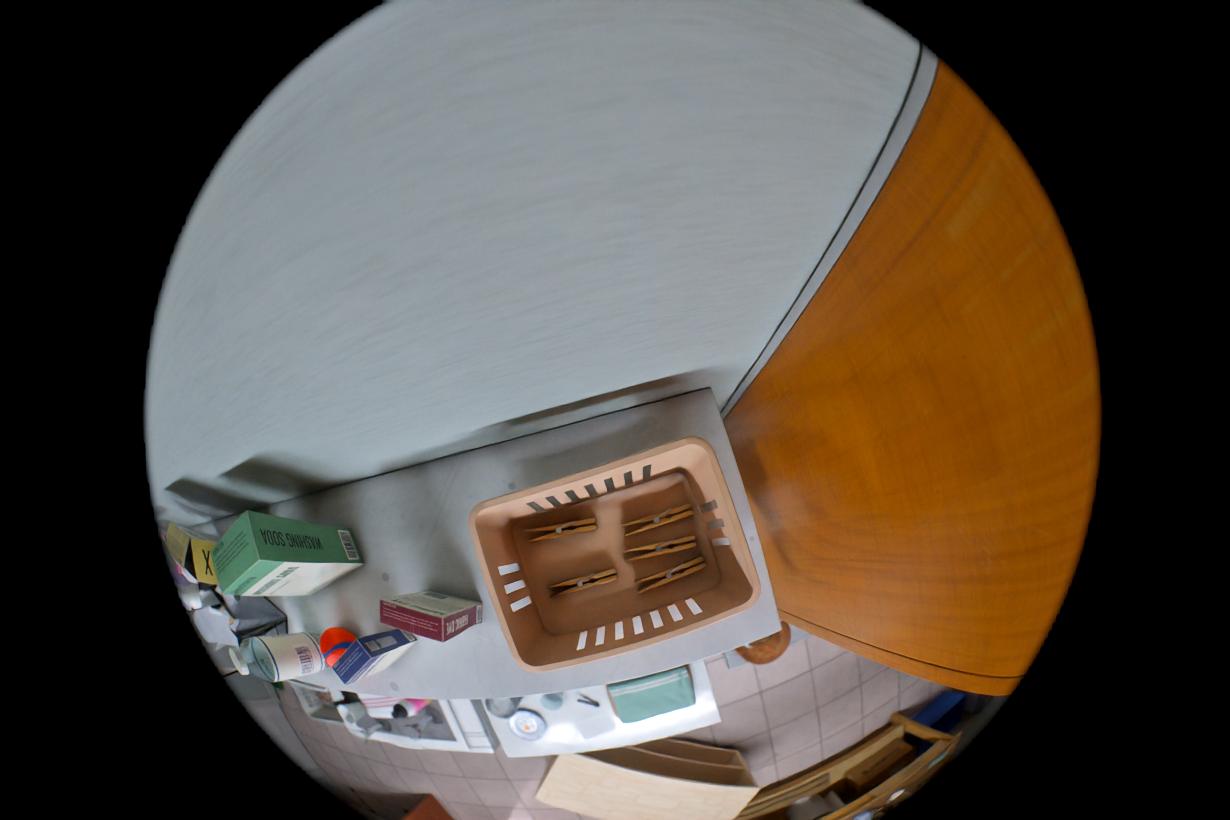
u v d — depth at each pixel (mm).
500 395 325
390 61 60
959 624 144
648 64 93
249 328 134
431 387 275
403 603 299
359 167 96
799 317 296
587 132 120
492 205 143
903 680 1610
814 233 212
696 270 230
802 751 1526
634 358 330
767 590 388
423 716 881
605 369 336
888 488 225
